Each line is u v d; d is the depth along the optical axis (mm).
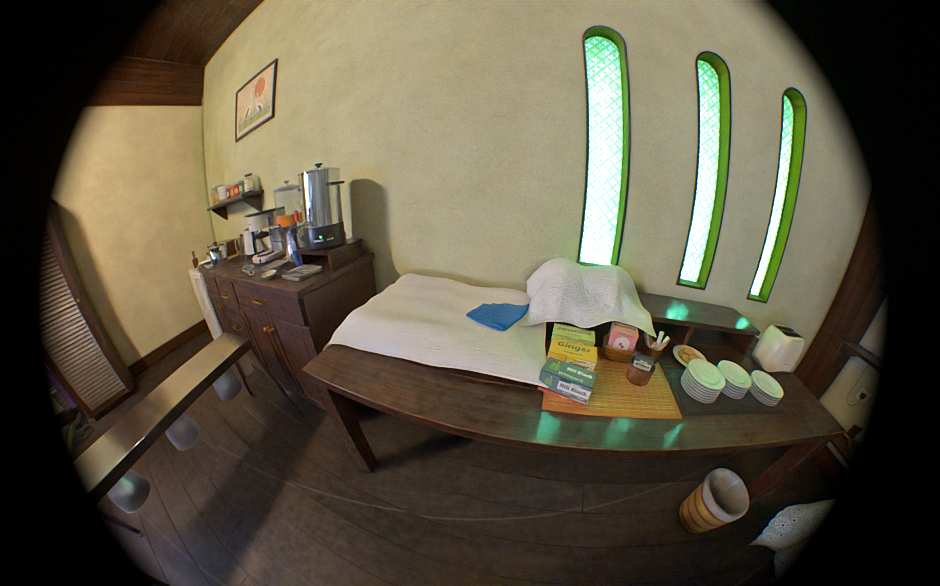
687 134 629
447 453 1147
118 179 712
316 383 730
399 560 611
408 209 1177
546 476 991
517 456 1119
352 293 1211
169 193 1282
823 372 472
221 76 1070
